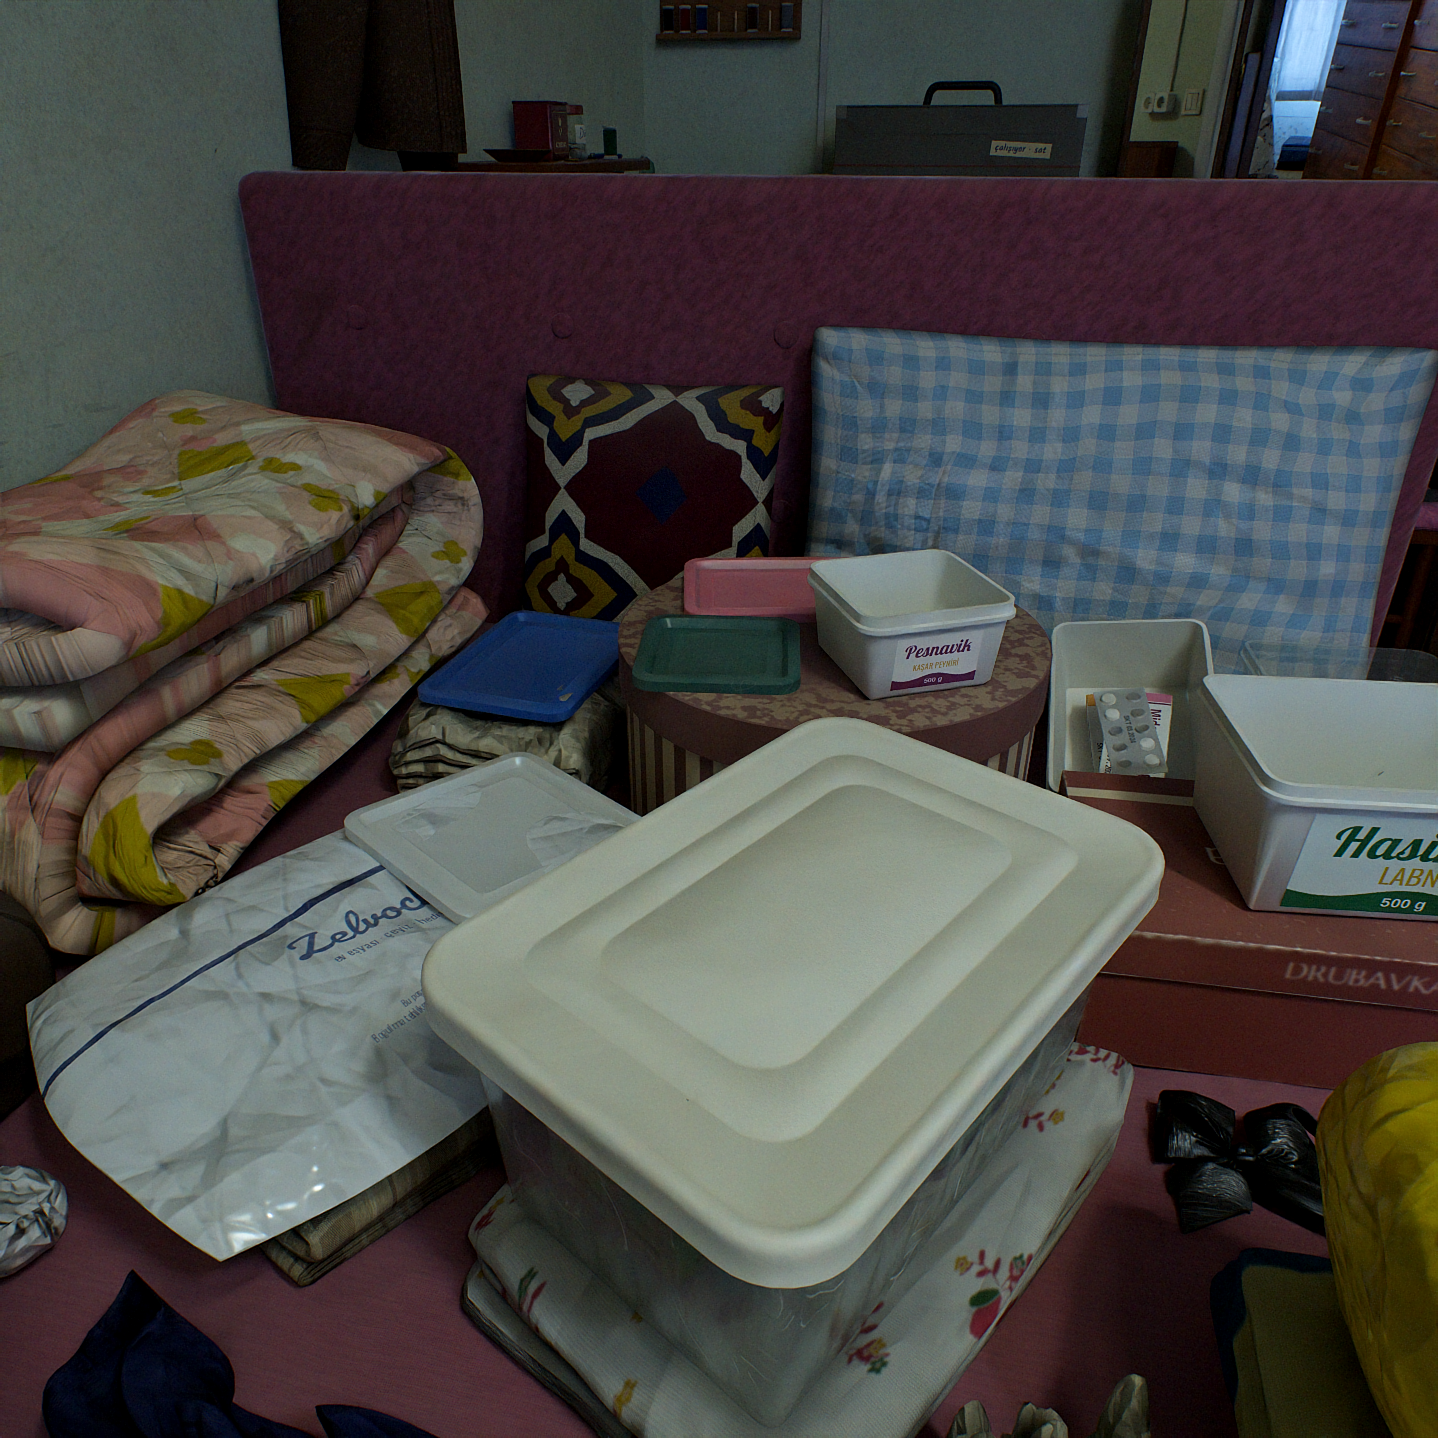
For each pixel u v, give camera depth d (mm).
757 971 434
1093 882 489
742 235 1049
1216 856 686
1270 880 618
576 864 498
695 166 2505
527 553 1160
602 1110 372
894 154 2111
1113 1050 668
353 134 1392
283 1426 454
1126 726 878
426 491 1094
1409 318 950
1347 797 578
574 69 2062
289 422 999
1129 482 957
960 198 991
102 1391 431
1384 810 577
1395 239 925
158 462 921
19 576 642
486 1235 507
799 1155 357
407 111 1290
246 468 897
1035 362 981
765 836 519
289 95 1245
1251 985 623
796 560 957
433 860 680
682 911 468
